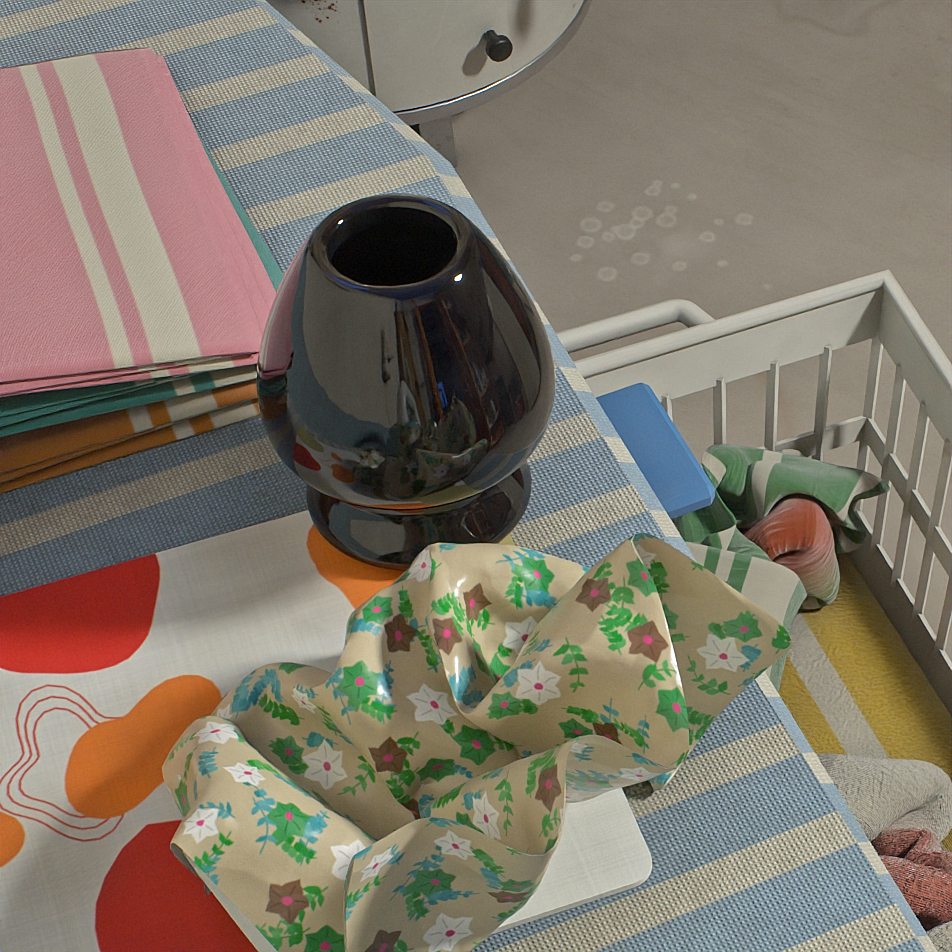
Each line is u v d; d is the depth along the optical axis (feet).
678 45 7.668
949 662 6.001
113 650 2.533
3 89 2.987
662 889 2.375
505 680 2.293
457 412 2.429
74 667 2.519
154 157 2.925
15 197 2.842
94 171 2.892
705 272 7.055
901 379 5.890
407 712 2.342
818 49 7.665
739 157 7.355
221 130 3.036
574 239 7.131
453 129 7.416
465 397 2.427
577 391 2.783
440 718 2.354
